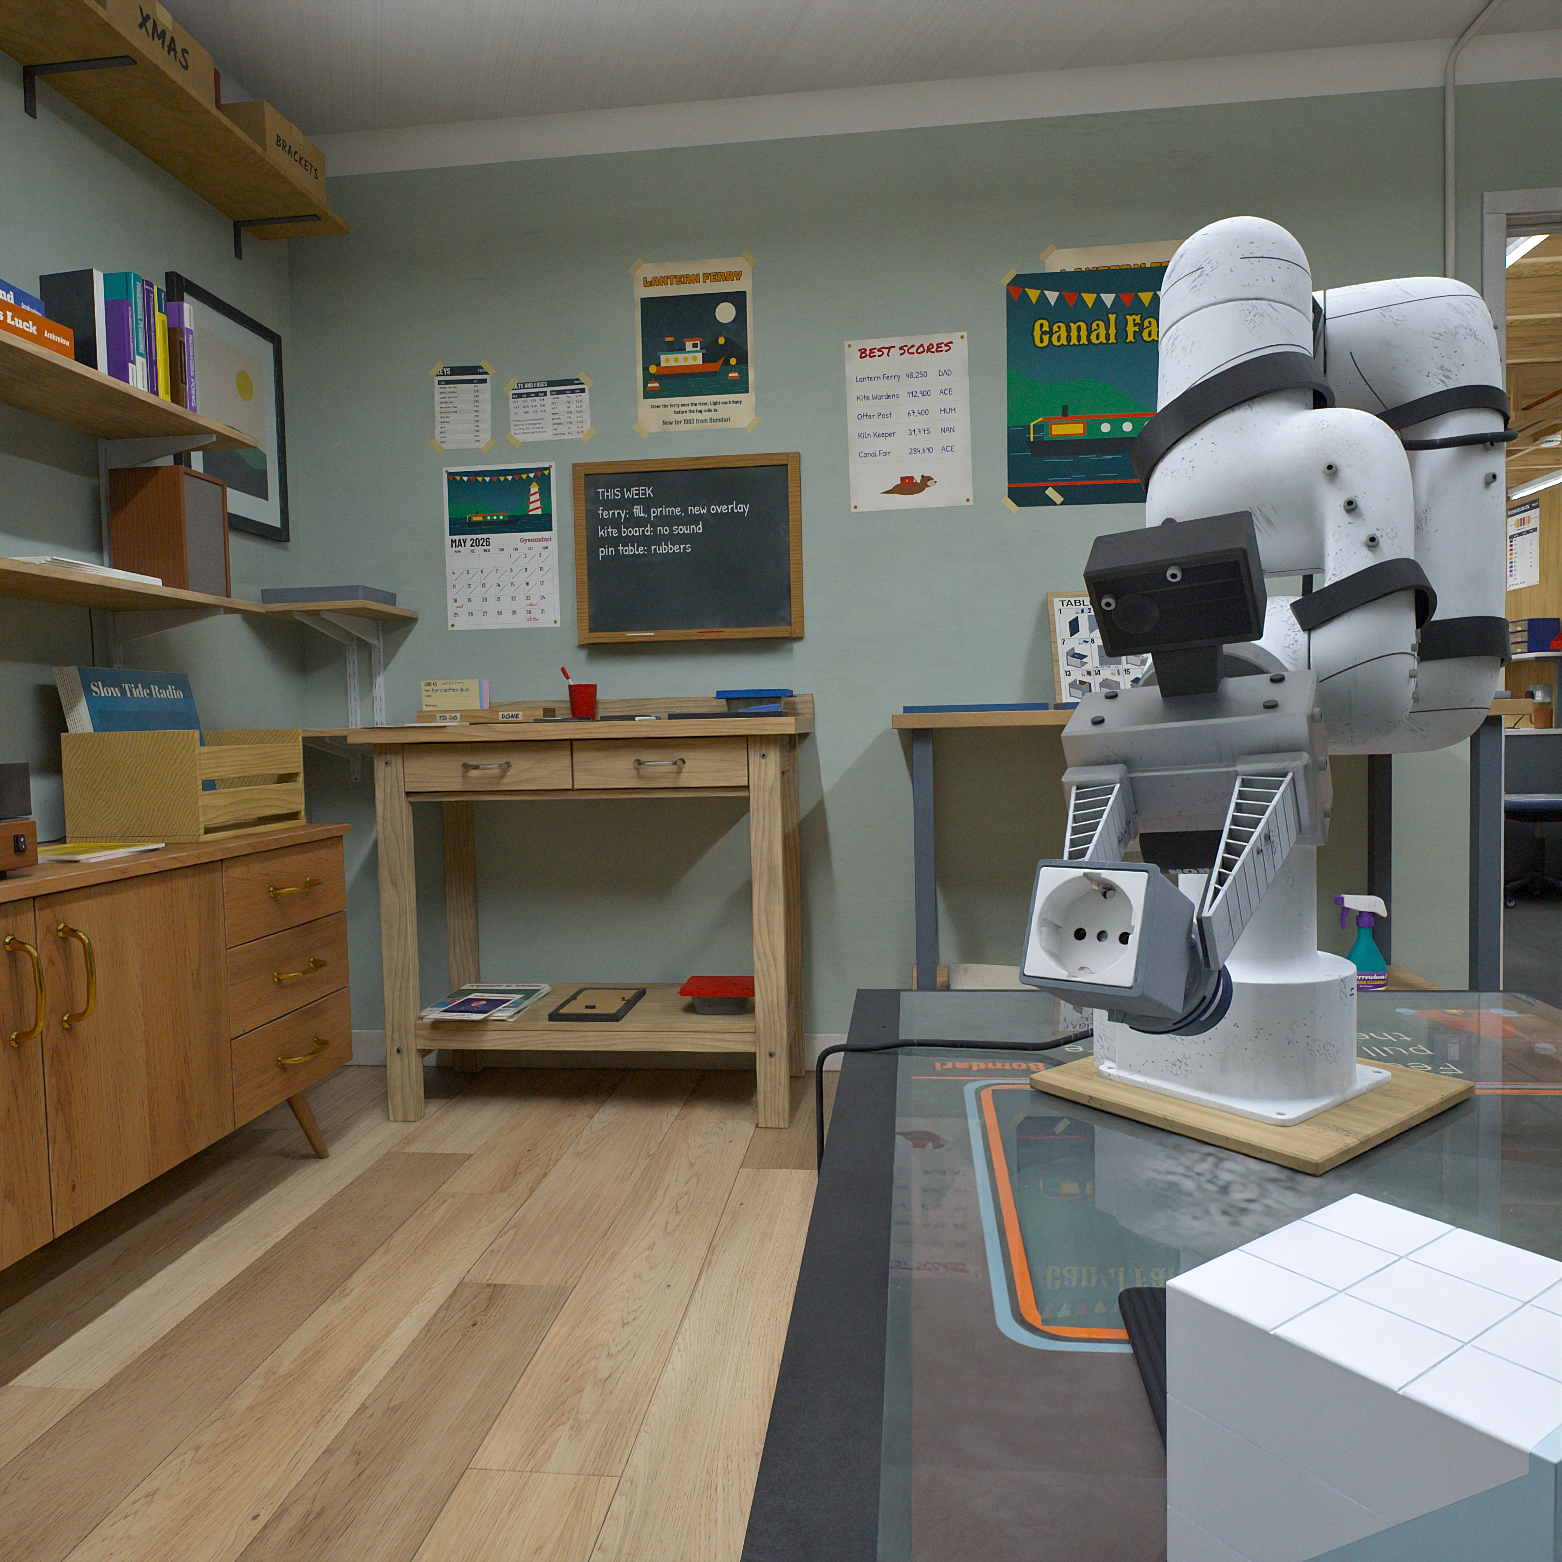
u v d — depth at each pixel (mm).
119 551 2180
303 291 2935
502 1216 2056
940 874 2827
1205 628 478
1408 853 2699
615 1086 2790
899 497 2790
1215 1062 660
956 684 2799
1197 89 2657
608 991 2752
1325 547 544
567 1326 1670
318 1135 2335
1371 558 525
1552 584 5419
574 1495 1300
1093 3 2387
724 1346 1607
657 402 2846
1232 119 2660
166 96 2162
